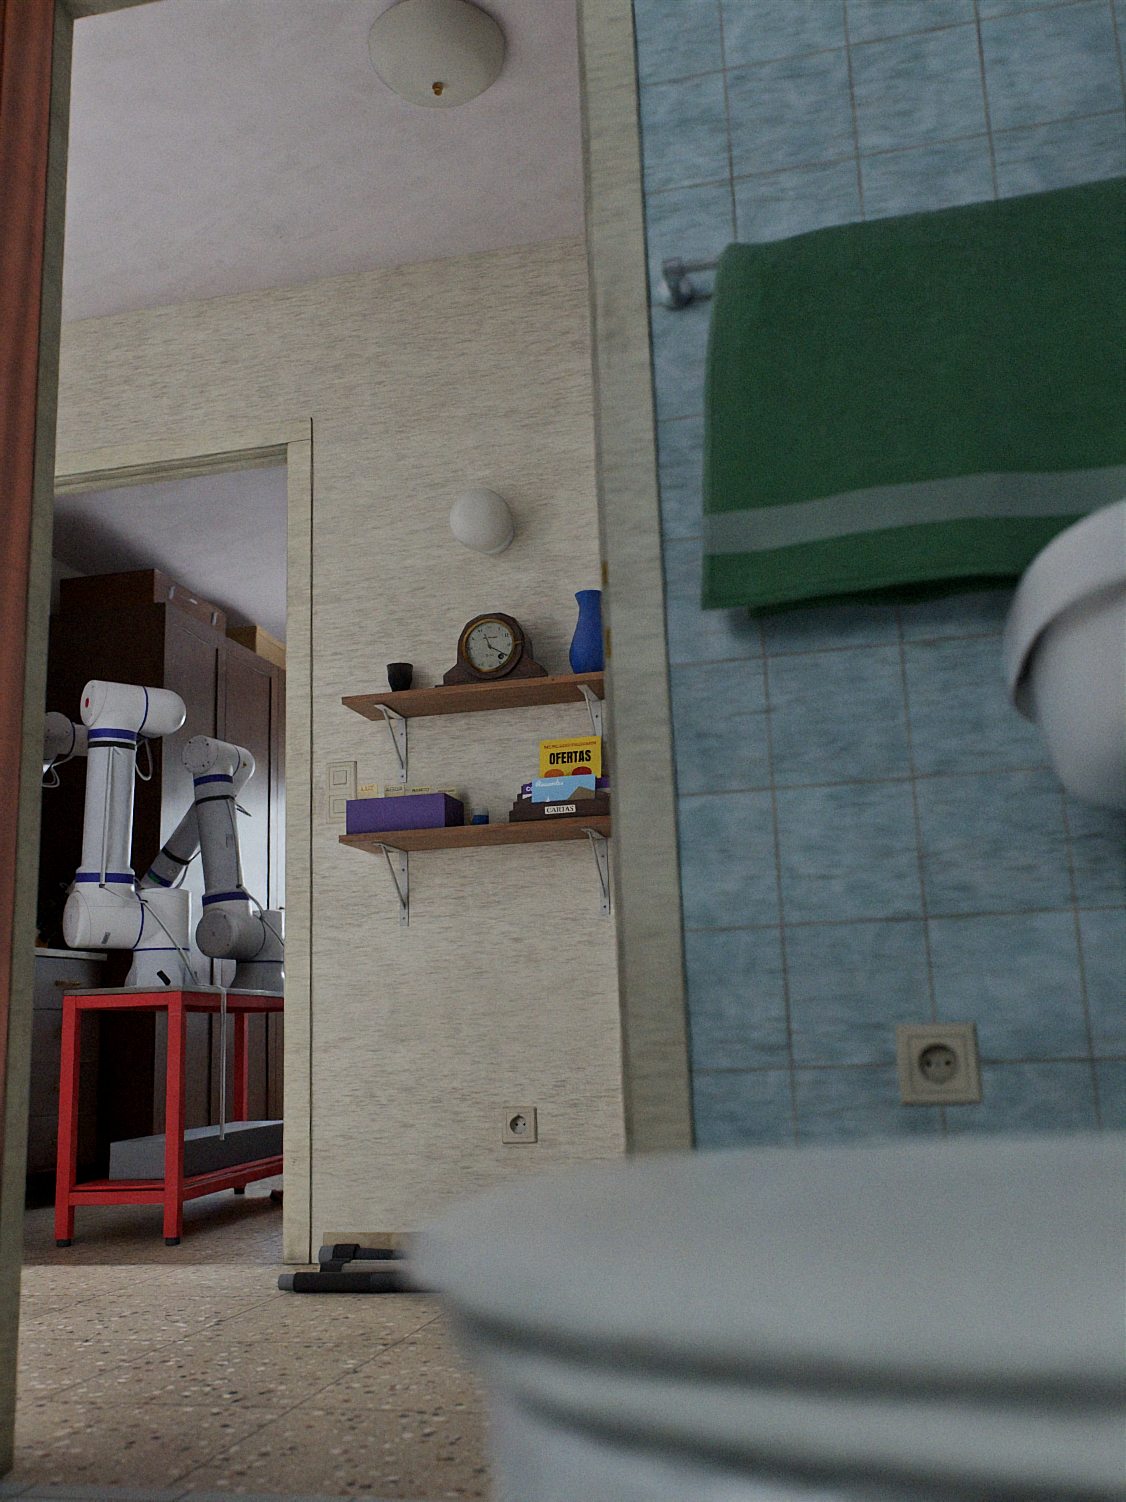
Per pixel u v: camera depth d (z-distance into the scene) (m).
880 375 1.468
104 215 3.347
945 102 1.609
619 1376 0.296
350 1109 3.207
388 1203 3.143
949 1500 0.264
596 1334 0.293
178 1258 3.313
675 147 1.681
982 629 1.483
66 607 5.502
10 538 1.742
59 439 3.760
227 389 3.662
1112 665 0.935
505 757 3.280
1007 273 1.460
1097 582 0.905
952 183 1.587
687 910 1.501
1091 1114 1.367
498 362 3.485
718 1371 0.285
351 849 3.329
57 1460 1.695
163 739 5.196
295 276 3.643
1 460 1.736
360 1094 3.208
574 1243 0.326
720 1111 1.452
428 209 3.371
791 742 1.509
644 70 1.712
